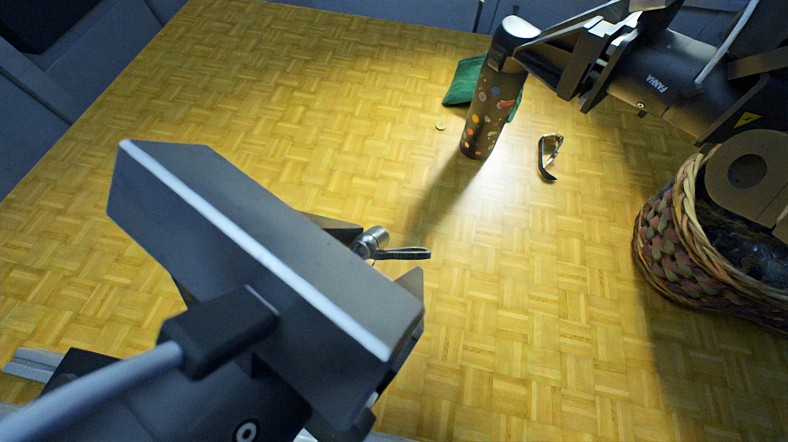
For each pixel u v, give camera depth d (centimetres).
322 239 8.3
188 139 59.6
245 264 6.8
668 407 41.2
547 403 41.0
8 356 41.8
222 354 5.3
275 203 8.8
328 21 77.9
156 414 8.4
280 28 76.1
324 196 54.6
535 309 46.6
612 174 58.6
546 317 46.1
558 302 47.2
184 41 72.8
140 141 8.1
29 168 114.8
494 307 46.6
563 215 54.2
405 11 87.1
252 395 9.6
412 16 88.0
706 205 52.1
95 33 133.2
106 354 42.2
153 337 43.4
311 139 60.4
